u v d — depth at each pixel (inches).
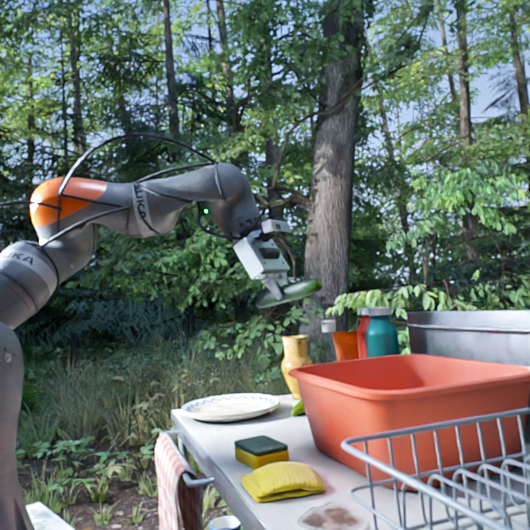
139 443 161.25
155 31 683.28
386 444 27.58
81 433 166.00
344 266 150.62
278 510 26.53
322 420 34.19
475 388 27.61
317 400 34.33
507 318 34.96
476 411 28.32
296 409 47.39
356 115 158.29
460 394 27.92
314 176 156.94
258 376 144.15
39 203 44.16
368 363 40.93
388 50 125.44
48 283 42.48
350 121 155.33
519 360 34.13
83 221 42.36
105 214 43.44
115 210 44.37
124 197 46.72
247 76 147.95
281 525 24.73
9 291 40.16
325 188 153.42
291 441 39.27
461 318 39.33
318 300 148.50
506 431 29.08
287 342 55.67
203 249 138.01
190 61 544.91
